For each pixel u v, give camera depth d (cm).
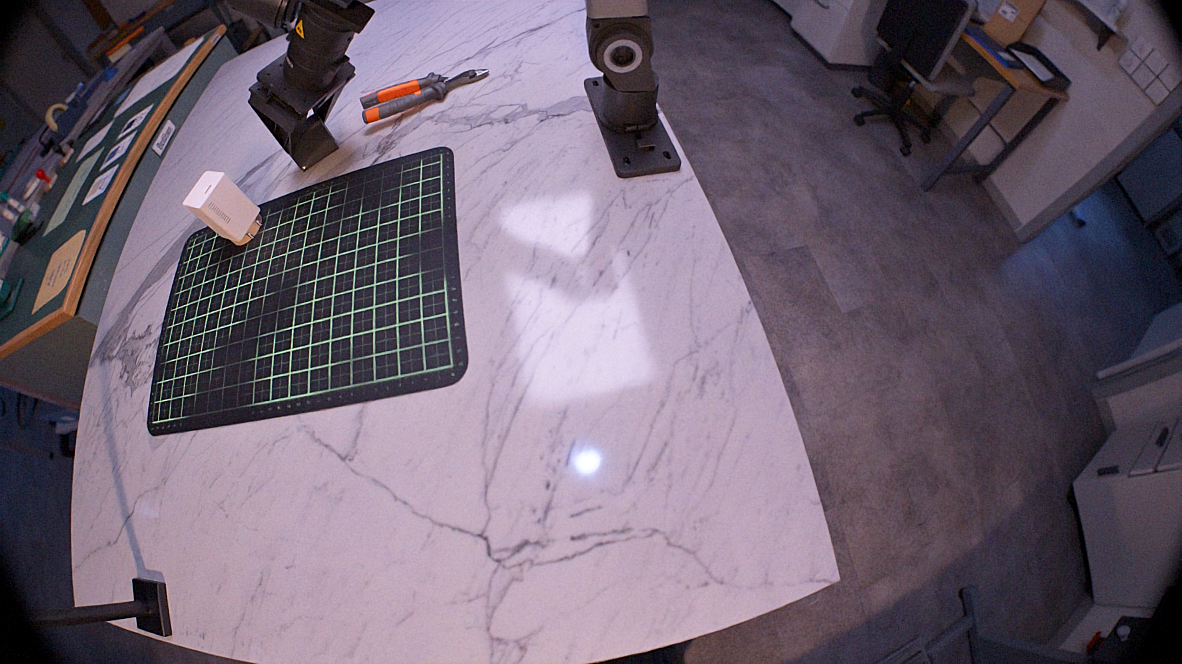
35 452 83.1
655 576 25.4
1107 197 167.7
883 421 110.1
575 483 28.6
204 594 22.2
